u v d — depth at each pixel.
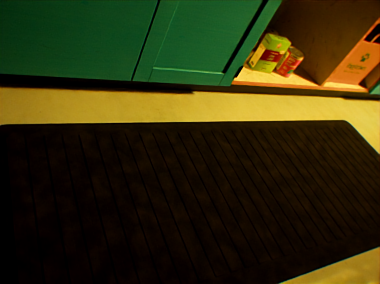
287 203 0.987
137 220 0.764
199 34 0.967
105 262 0.670
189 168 0.942
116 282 0.650
